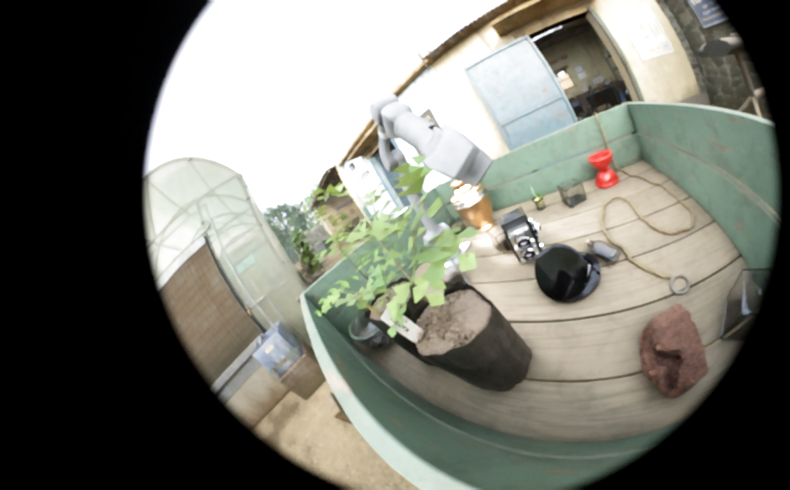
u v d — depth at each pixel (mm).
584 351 179
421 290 141
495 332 168
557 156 708
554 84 1959
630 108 456
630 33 1064
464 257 111
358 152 3894
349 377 91
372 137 3575
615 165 584
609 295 242
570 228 502
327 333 210
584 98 4460
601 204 499
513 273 474
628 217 370
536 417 108
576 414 82
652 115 322
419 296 135
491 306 189
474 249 713
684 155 222
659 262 206
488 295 442
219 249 548
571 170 704
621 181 521
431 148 322
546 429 79
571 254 298
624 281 241
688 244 166
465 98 2658
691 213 199
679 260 166
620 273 264
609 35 1247
